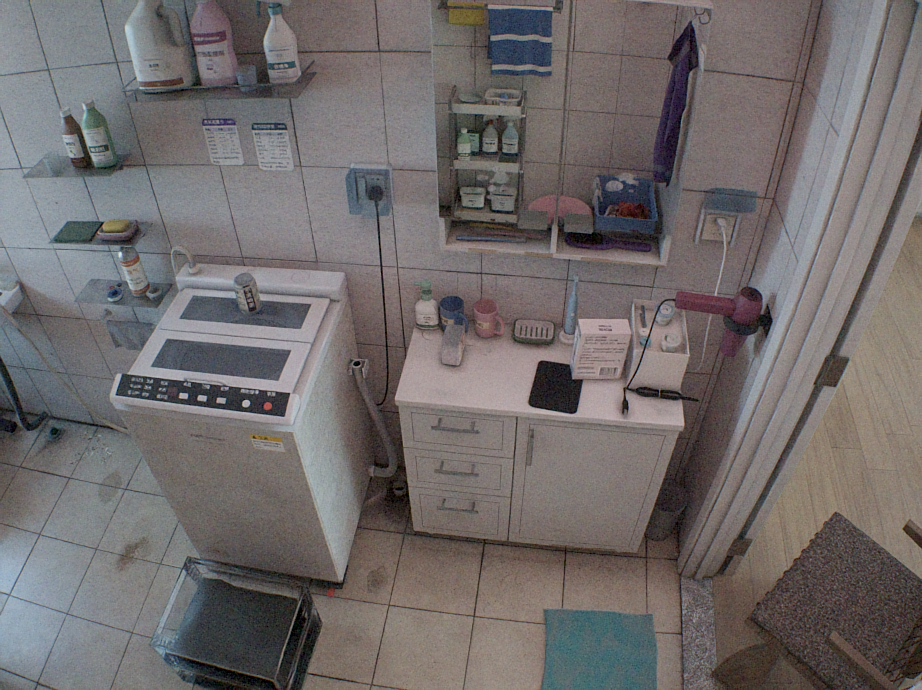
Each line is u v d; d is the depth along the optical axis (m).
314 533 2.082
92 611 2.307
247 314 1.977
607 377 1.986
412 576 2.440
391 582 2.424
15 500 2.658
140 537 2.550
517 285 2.073
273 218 2.030
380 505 2.664
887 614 1.763
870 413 2.908
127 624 2.278
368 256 2.079
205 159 1.914
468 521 2.368
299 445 1.778
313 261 2.125
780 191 1.680
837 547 1.935
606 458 2.024
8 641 2.185
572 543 2.377
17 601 2.311
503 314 2.160
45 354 2.675
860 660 1.525
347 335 2.143
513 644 2.242
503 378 2.008
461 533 2.430
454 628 2.291
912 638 1.697
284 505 1.994
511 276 2.053
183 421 1.782
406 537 2.559
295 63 1.604
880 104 1.148
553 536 2.361
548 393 1.955
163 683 2.122
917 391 2.989
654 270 1.960
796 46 1.445
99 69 1.741
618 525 2.261
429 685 2.143
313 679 2.157
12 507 2.631
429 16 1.550
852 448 2.771
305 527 2.065
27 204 2.119
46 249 2.253
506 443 2.041
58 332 2.560
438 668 2.186
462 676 2.164
